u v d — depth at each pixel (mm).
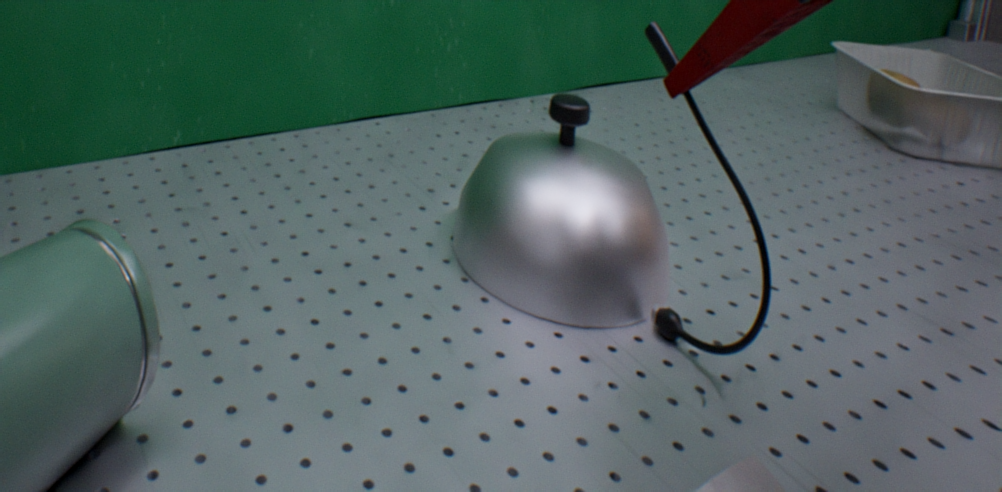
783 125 929
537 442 426
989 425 483
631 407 457
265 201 662
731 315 552
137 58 722
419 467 405
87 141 709
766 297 457
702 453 427
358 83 847
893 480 426
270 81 792
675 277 594
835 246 657
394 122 851
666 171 779
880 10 1329
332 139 795
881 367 512
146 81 730
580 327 527
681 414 454
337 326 509
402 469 403
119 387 378
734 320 546
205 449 407
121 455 399
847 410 470
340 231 623
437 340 503
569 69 992
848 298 584
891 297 591
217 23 757
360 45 840
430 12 874
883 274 621
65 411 345
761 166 808
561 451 421
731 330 535
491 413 445
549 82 976
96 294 376
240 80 778
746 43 439
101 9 697
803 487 412
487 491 393
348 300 537
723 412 458
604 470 411
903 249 663
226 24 761
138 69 724
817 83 1101
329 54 818
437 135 827
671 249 634
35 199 642
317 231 621
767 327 544
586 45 1004
